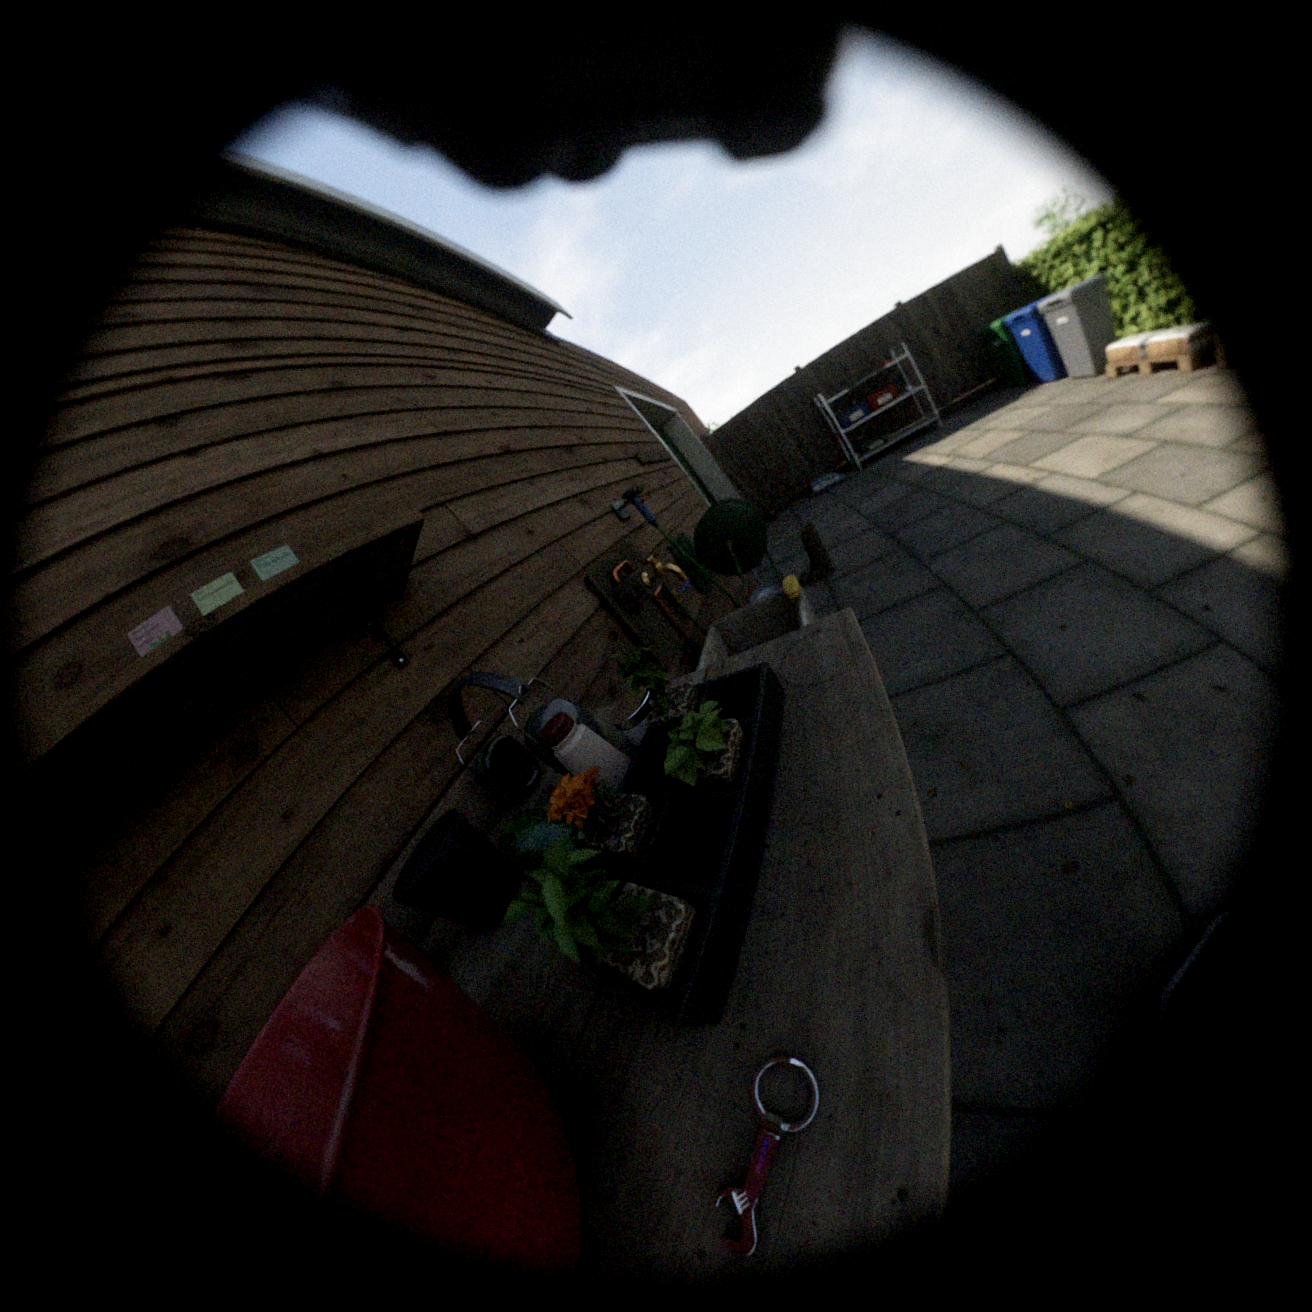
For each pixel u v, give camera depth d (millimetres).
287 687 299
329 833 280
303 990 80
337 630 385
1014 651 676
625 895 140
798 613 891
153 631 121
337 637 382
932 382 2402
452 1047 54
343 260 446
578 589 890
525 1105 51
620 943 101
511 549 745
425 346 708
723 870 133
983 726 637
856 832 132
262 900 173
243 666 216
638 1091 72
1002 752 545
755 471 4178
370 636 427
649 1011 111
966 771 601
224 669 186
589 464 1225
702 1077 70
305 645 326
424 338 704
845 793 154
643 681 264
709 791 185
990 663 732
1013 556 869
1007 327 1294
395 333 609
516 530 785
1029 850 350
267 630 228
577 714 377
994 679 689
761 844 161
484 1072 53
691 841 199
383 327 577
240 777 208
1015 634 702
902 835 112
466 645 570
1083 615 504
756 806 170
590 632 864
